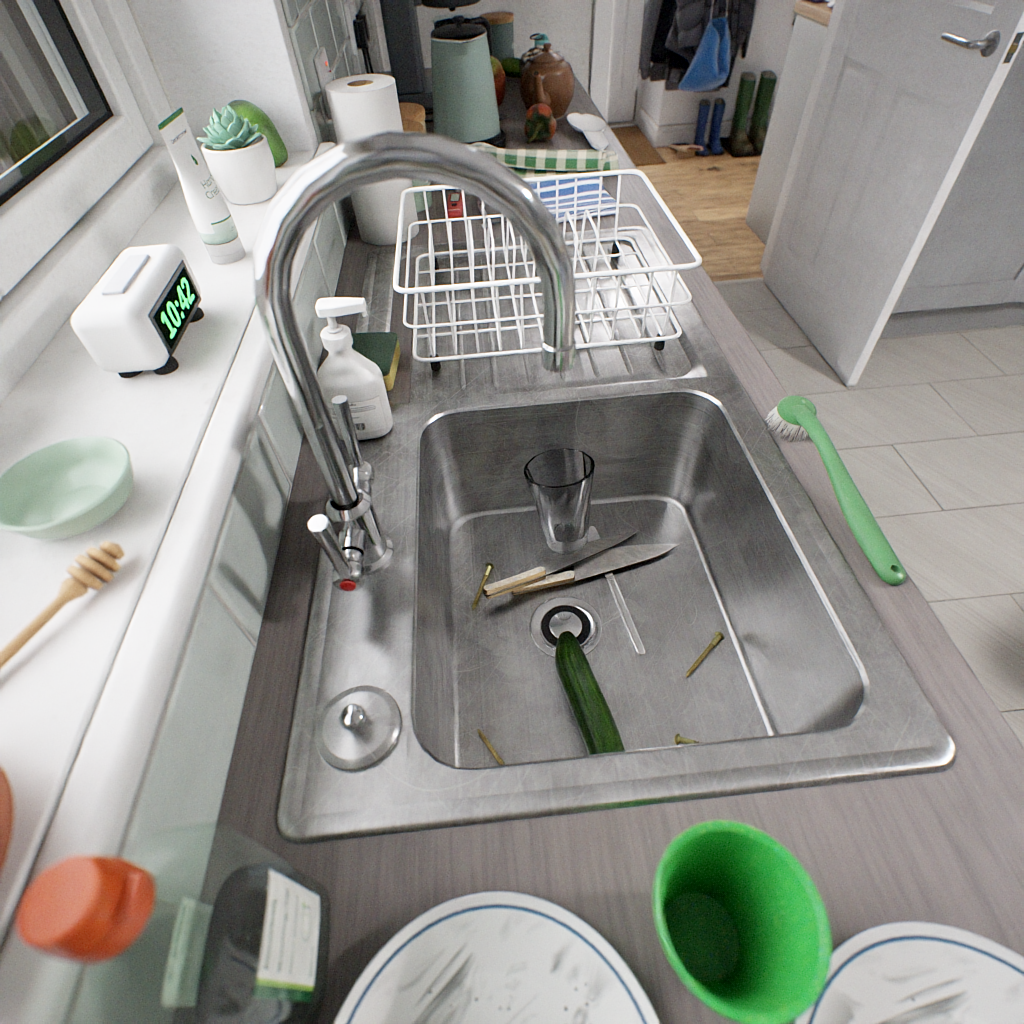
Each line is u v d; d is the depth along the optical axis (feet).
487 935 1.189
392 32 4.821
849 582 1.744
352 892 1.287
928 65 5.404
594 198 3.669
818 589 1.748
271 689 1.615
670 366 2.551
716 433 2.385
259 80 2.795
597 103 6.924
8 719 1.028
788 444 2.171
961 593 5.135
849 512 1.860
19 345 1.754
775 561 1.980
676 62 11.391
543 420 2.459
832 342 7.280
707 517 2.521
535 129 4.485
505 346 2.714
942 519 5.695
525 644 2.329
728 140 12.890
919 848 1.294
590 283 2.902
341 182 1.048
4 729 1.016
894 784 1.383
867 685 1.541
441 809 1.379
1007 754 1.416
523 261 3.271
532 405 2.400
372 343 2.549
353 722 1.446
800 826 1.333
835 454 1.966
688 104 12.530
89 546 1.287
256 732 1.536
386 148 1.019
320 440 1.485
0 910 0.837
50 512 1.333
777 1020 0.862
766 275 8.749
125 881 0.671
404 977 1.148
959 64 5.074
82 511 1.218
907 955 1.132
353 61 4.382
